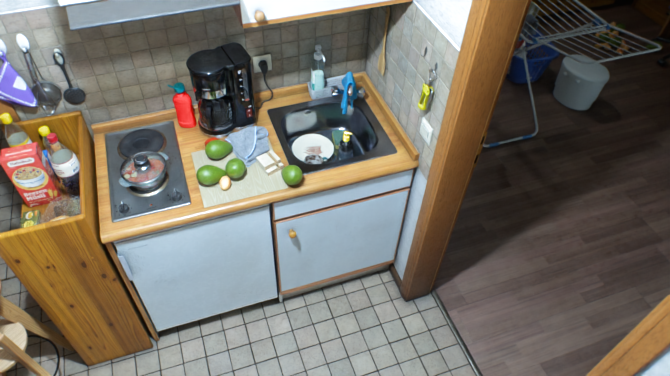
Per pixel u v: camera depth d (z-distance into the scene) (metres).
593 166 3.285
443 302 2.608
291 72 2.284
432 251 2.314
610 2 4.655
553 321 2.544
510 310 2.582
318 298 2.614
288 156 2.077
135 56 1.984
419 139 2.021
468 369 2.374
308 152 2.306
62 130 2.064
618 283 2.697
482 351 2.434
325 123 2.388
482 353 2.427
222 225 1.977
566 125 3.554
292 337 2.469
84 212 1.712
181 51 2.033
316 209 2.100
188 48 2.034
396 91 2.126
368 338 2.471
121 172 1.890
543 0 4.373
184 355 2.398
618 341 2.475
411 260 2.386
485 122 1.764
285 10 1.666
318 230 2.212
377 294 2.634
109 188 1.943
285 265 2.325
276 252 2.235
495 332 2.500
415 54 1.884
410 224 2.334
